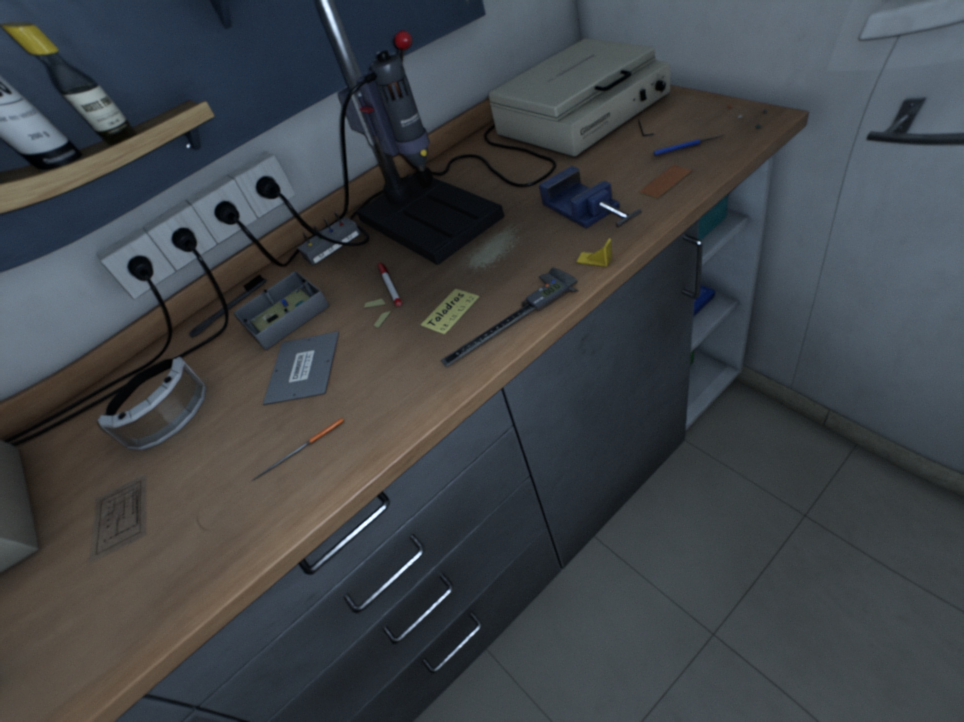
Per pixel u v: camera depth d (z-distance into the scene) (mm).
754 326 1509
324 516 652
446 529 912
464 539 968
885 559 1267
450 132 1192
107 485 769
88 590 657
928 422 1262
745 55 1051
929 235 1011
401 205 1044
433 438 709
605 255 814
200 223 917
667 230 855
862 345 1269
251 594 622
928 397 1220
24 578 693
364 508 749
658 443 1385
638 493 1529
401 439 702
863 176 1028
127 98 781
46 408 910
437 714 1275
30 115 687
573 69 1109
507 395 848
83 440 847
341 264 1002
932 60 882
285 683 817
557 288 804
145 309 960
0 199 677
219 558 645
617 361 1035
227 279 1021
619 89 1064
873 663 1148
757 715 1129
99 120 724
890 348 1215
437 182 1071
